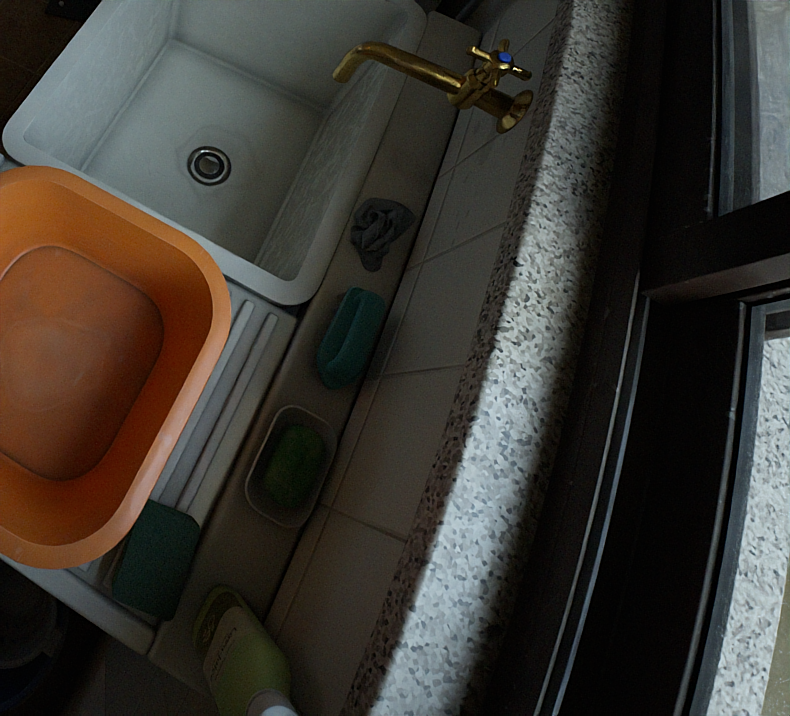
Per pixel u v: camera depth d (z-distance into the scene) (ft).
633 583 0.842
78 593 1.601
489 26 2.478
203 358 1.493
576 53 1.458
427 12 2.757
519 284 1.186
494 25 2.375
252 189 3.205
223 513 1.688
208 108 3.439
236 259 2.032
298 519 1.626
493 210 1.567
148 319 1.947
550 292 1.177
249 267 2.019
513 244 1.254
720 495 0.779
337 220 2.091
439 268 1.728
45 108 2.351
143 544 1.580
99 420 1.810
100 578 1.649
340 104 3.176
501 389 1.094
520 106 1.683
